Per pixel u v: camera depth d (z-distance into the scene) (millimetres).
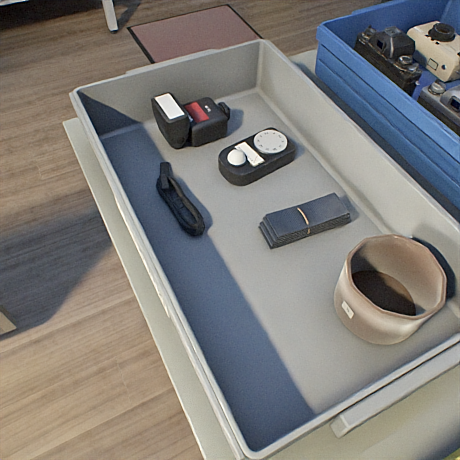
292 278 490
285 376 423
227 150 581
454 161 530
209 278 488
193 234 517
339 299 441
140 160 600
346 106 691
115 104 601
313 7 2353
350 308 422
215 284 484
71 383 1120
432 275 427
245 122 654
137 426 1060
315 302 472
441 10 780
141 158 602
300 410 404
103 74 1942
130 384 1121
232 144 624
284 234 493
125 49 2068
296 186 576
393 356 438
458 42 720
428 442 396
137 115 631
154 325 459
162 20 2221
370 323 412
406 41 642
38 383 1118
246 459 332
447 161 544
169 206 544
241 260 504
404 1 721
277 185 577
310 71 748
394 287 481
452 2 767
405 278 471
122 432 1052
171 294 382
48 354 1164
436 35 721
